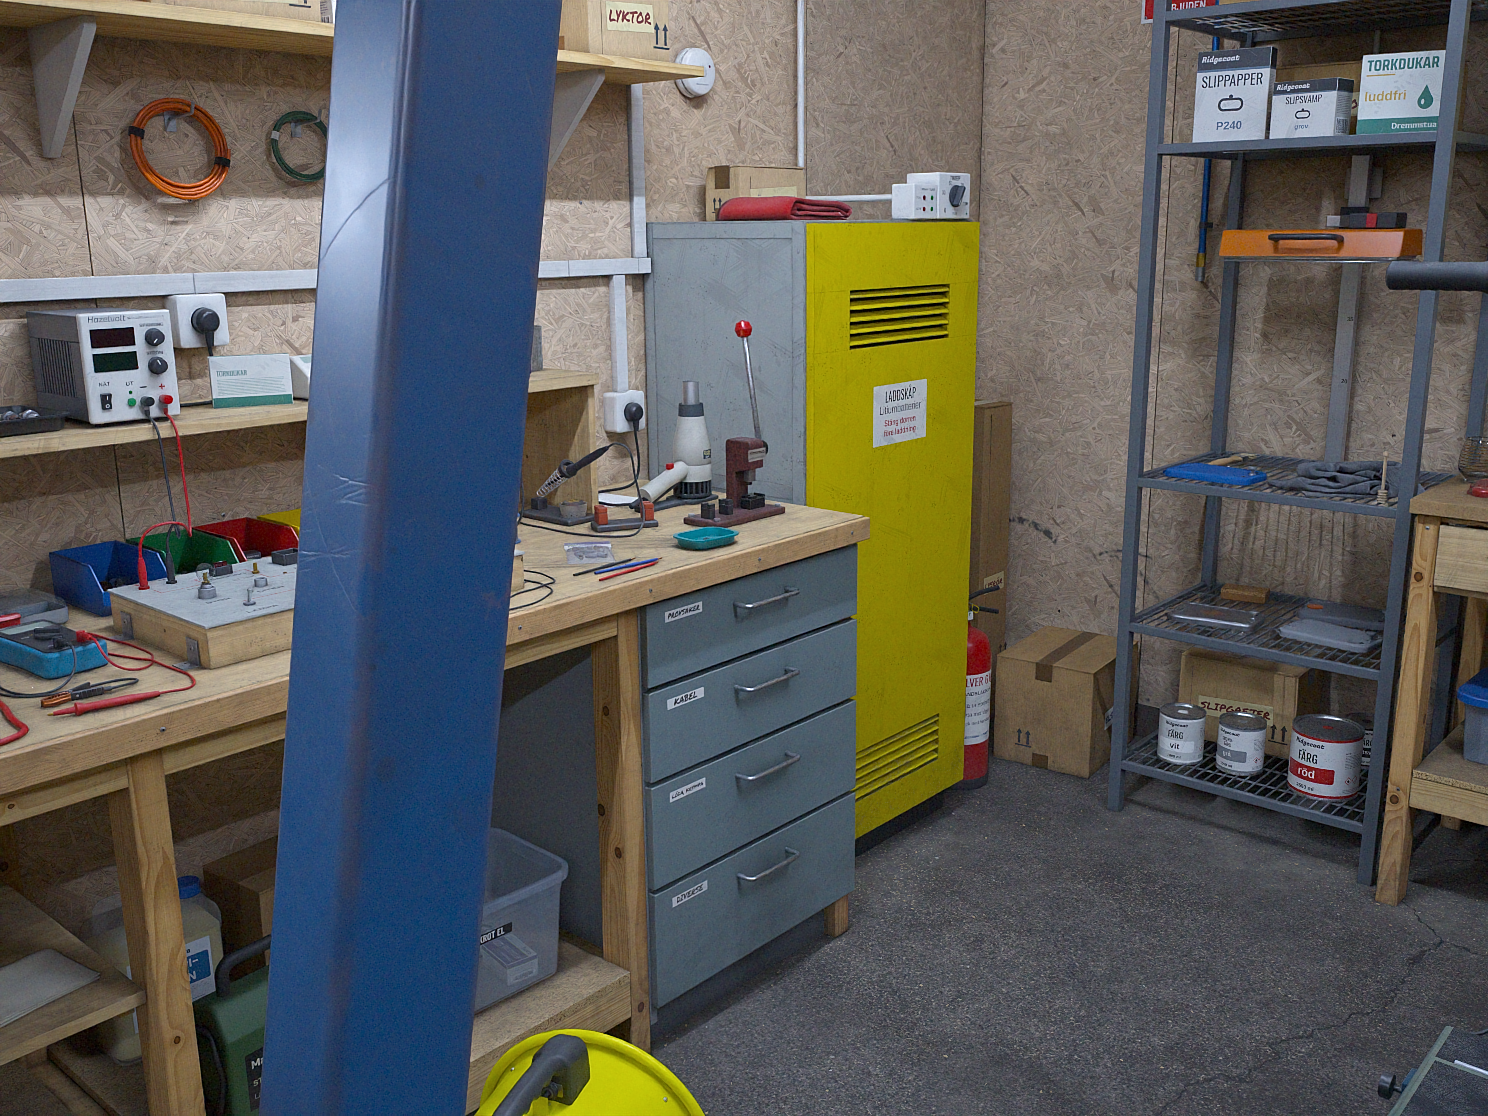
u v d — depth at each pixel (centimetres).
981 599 391.9
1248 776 327.5
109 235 209.4
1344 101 285.8
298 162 231.1
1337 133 286.1
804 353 271.2
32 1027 163.1
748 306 278.6
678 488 276.5
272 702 170.3
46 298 201.8
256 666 175.7
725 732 242.4
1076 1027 250.3
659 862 234.2
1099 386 379.1
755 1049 244.6
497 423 23.8
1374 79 278.2
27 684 169.6
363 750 22.7
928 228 293.0
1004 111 382.7
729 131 310.9
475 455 23.5
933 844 324.6
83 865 222.8
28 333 202.7
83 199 206.0
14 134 197.2
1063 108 370.8
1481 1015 252.8
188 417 202.3
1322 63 324.9
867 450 288.4
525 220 23.6
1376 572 338.6
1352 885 302.6
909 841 326.3
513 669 249.1
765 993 262.4
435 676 23.6
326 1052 23.3
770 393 279.0
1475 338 314.1
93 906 225.1
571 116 260.5
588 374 256.6
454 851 24.5
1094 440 383.2
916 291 293.6
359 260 22.3
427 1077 24.8
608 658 223.6
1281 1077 235.1
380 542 22.4
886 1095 231.3
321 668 23.2
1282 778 360.9
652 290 295.7
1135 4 352.3
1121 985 263.9
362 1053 23.6
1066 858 316.8
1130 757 339.8
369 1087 23.9
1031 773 365.9
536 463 273.2
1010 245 389.3
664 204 299.0
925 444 304.8
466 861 24.8
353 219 22.4
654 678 226.2
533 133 23.4
